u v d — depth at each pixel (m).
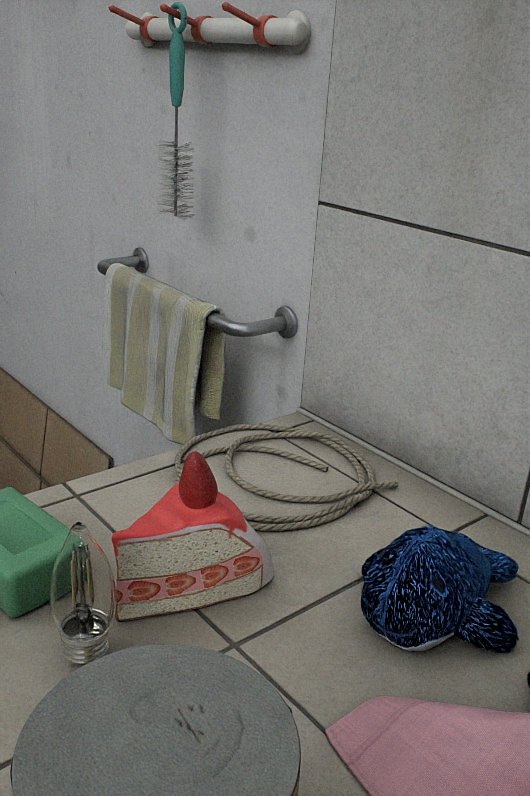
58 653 0.427
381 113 0.588
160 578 0.446
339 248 0.655
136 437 1.049
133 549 0.431
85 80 0.944
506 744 0.341
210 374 0.777
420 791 0.345
